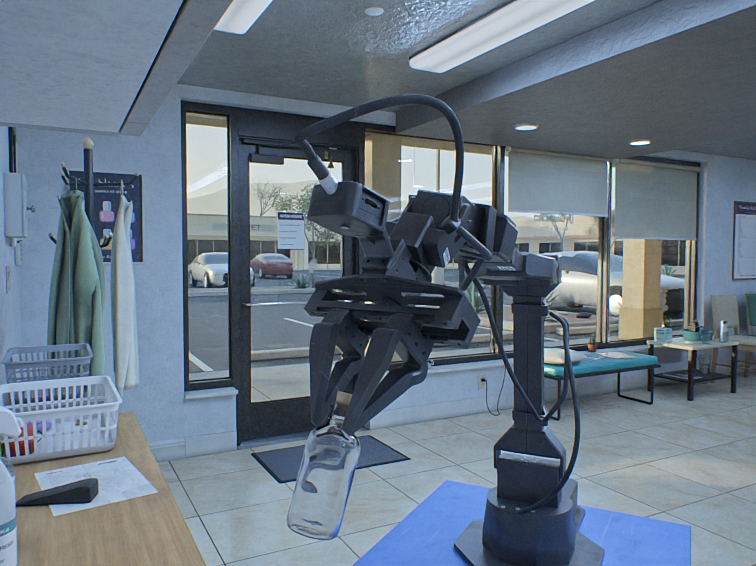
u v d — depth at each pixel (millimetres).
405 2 2568
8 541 747
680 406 5274
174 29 288
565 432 4489
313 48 3141
